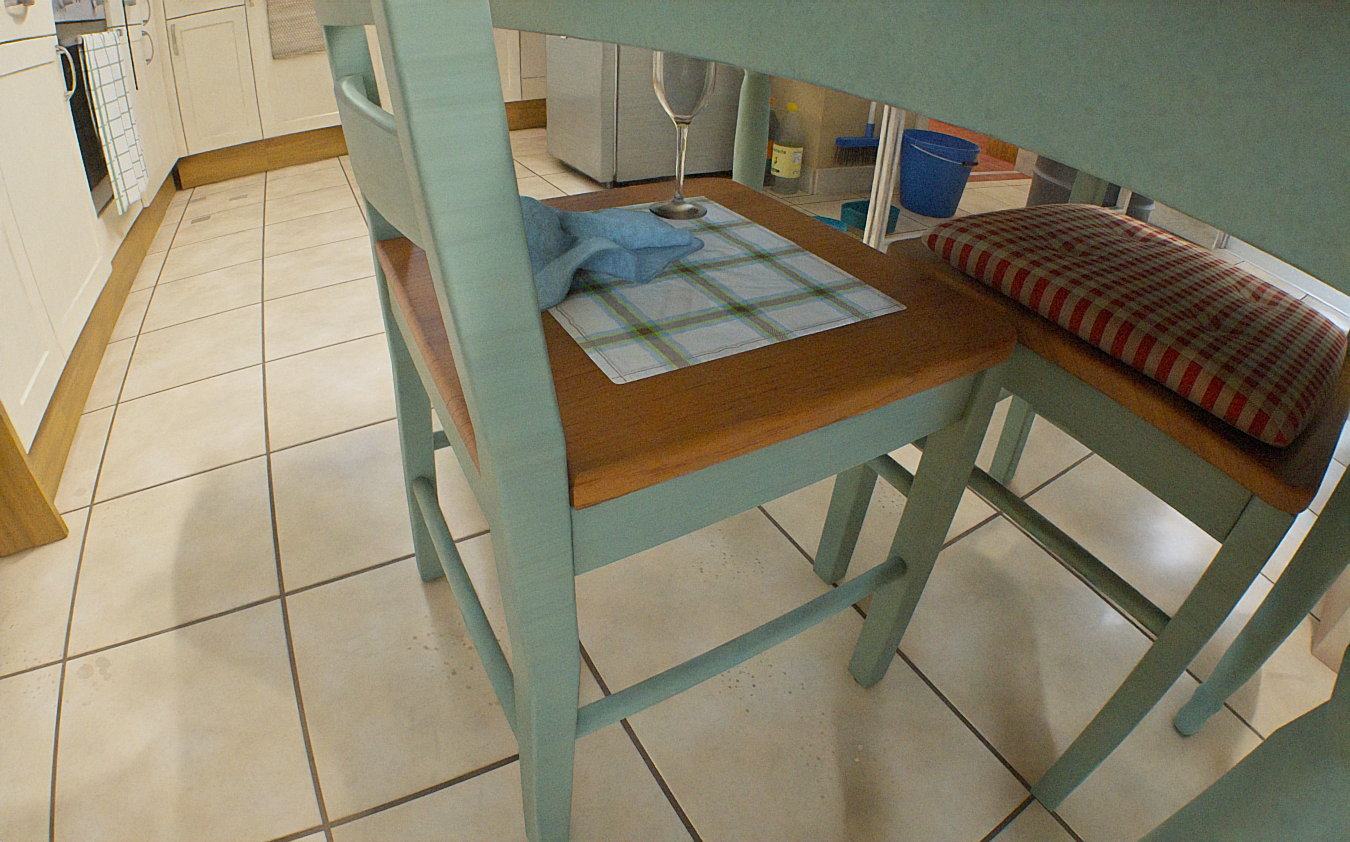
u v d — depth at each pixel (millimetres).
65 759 543
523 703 419
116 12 1442
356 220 1977
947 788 612
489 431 280
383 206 321
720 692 718
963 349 445
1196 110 125
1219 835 141
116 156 1318
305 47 2350
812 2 228
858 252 587
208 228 1973
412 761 625
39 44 893
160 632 714
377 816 570
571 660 394
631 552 379
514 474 298
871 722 684
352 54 485
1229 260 2262
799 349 432
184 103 2205
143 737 591
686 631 788
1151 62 131
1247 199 120
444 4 185
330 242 1821
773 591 843
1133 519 955
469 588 615
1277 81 104
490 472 303
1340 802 106
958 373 445
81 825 488
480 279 243
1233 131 118
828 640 779
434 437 738
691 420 363
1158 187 141
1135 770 602
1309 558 469
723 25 278
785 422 375
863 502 776
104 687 632
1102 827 553
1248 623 549
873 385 403
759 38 261
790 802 609
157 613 736
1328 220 103
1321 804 111
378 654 732
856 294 507
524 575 335
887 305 494
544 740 430
